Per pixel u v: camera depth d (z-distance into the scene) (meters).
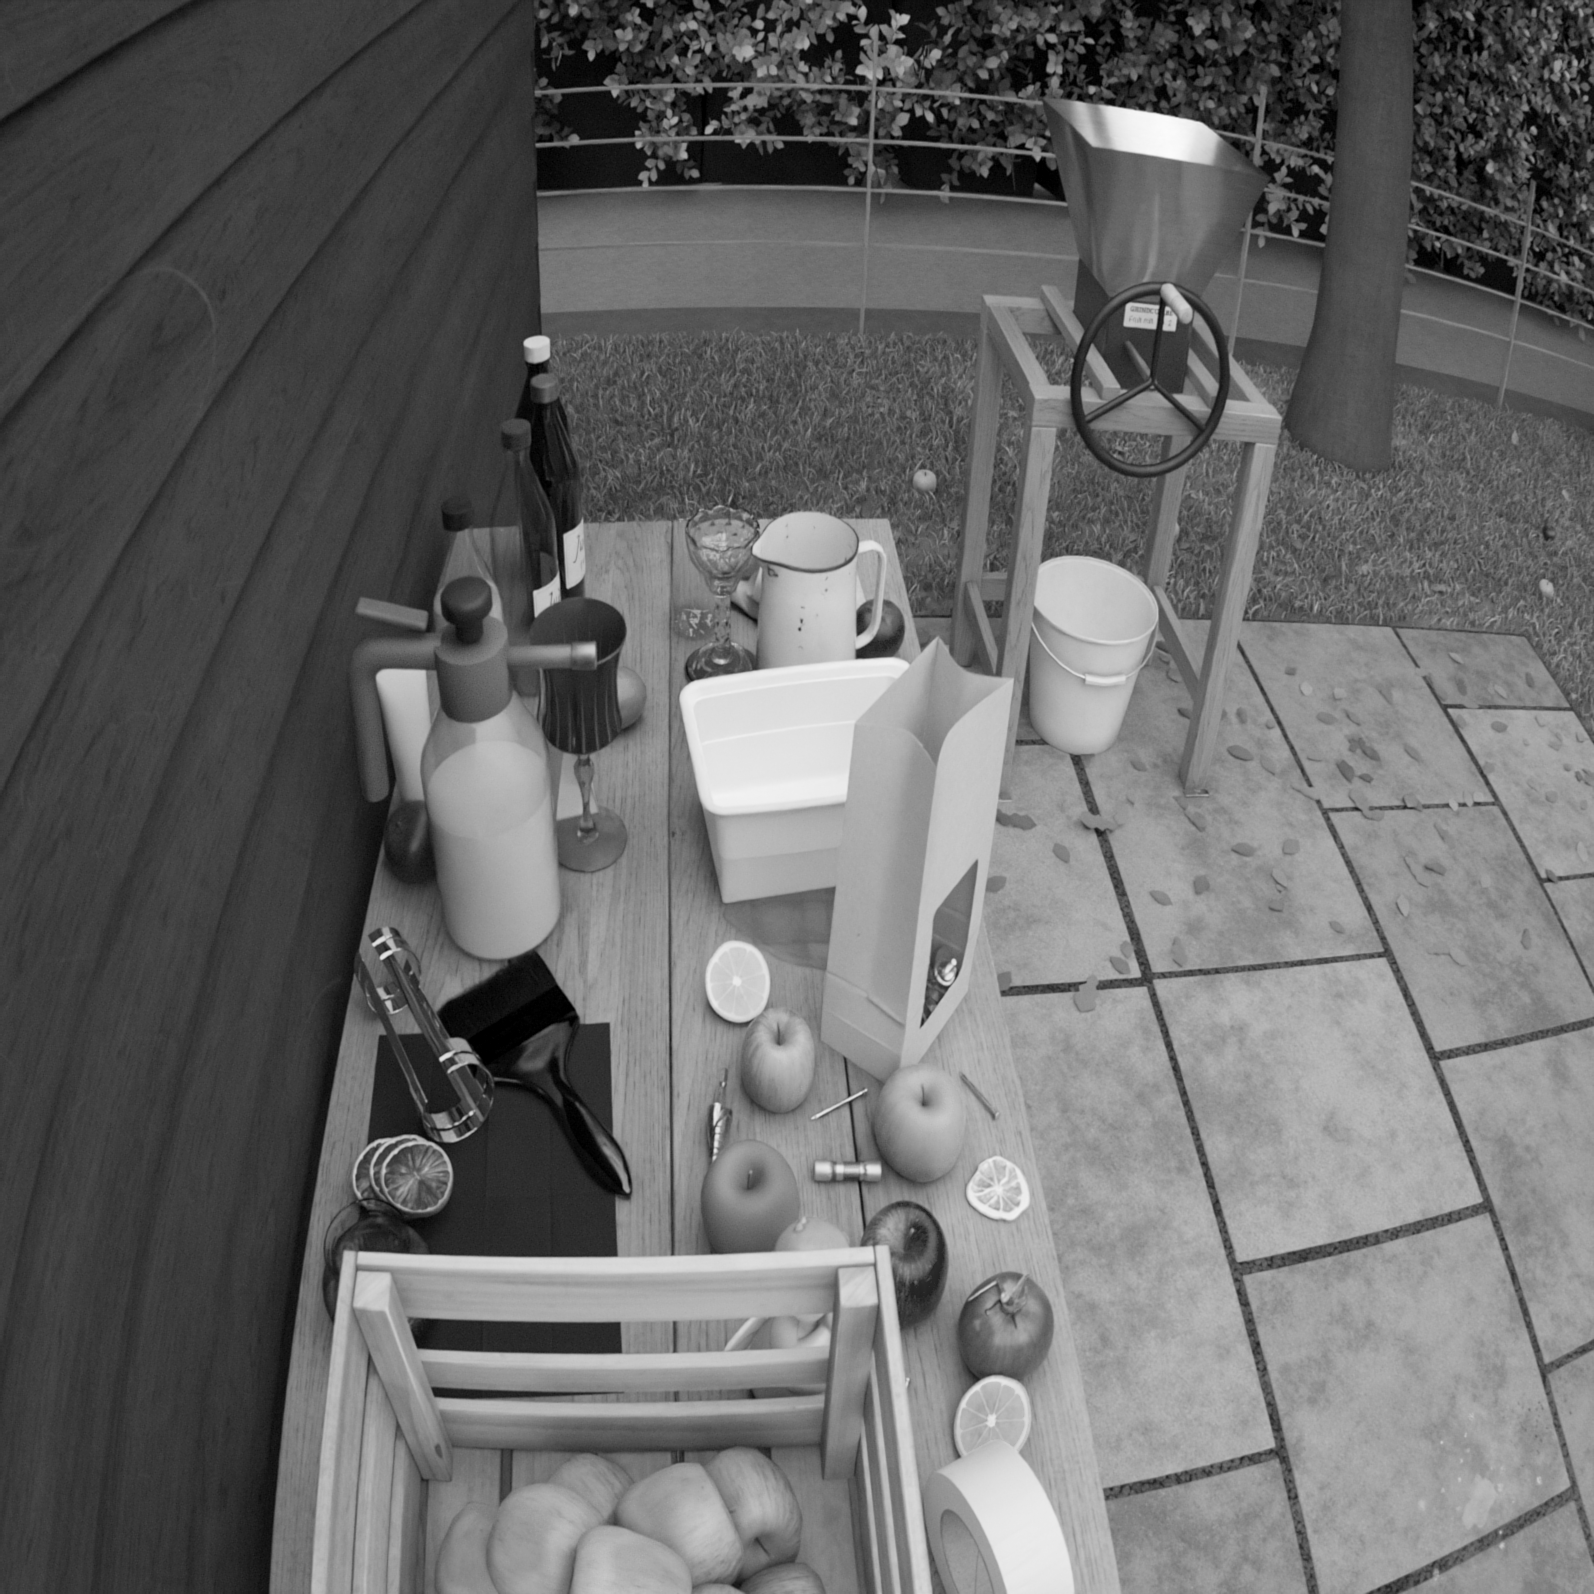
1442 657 3.049
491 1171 0.921
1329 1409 1.608
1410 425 4.182
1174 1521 1.505
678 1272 0.647
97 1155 0.564
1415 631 3.129
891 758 0.867
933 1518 0.704
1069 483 3.522
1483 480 3.886
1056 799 2.559
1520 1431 1.519
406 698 1.115
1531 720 2.877
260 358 0.857
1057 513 3.406
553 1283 0.646
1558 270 5.505
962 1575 0.694
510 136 2.085
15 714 0.485
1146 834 2.496
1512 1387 1.581
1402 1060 2.082
